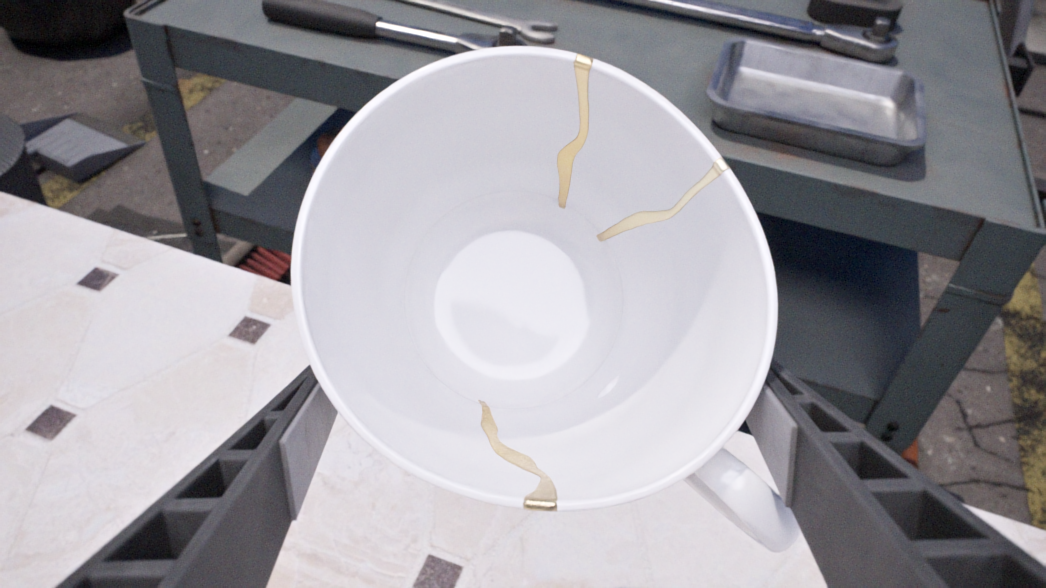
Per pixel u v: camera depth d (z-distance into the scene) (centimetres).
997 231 59.0
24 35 224.1
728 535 34.7
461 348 22.5
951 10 88.1
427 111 15.9
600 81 14.8
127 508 33.9
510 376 22.4
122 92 215.9
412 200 19.7
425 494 35.3
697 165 15.0
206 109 212.2
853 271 87.1
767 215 93.7
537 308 22.6
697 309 17.0
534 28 78.2
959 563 9.3
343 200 15.7
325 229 15.2
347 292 17.2
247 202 89.7
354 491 35.2
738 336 14.8
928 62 78.4
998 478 140.1
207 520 10.6
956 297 63.6
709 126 67.2
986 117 71.1
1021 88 83.9
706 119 68.0
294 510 13.4
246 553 11.4
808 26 78.2
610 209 20.5
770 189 63.6
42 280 43.6
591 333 22.5
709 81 72.9
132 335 41.1
